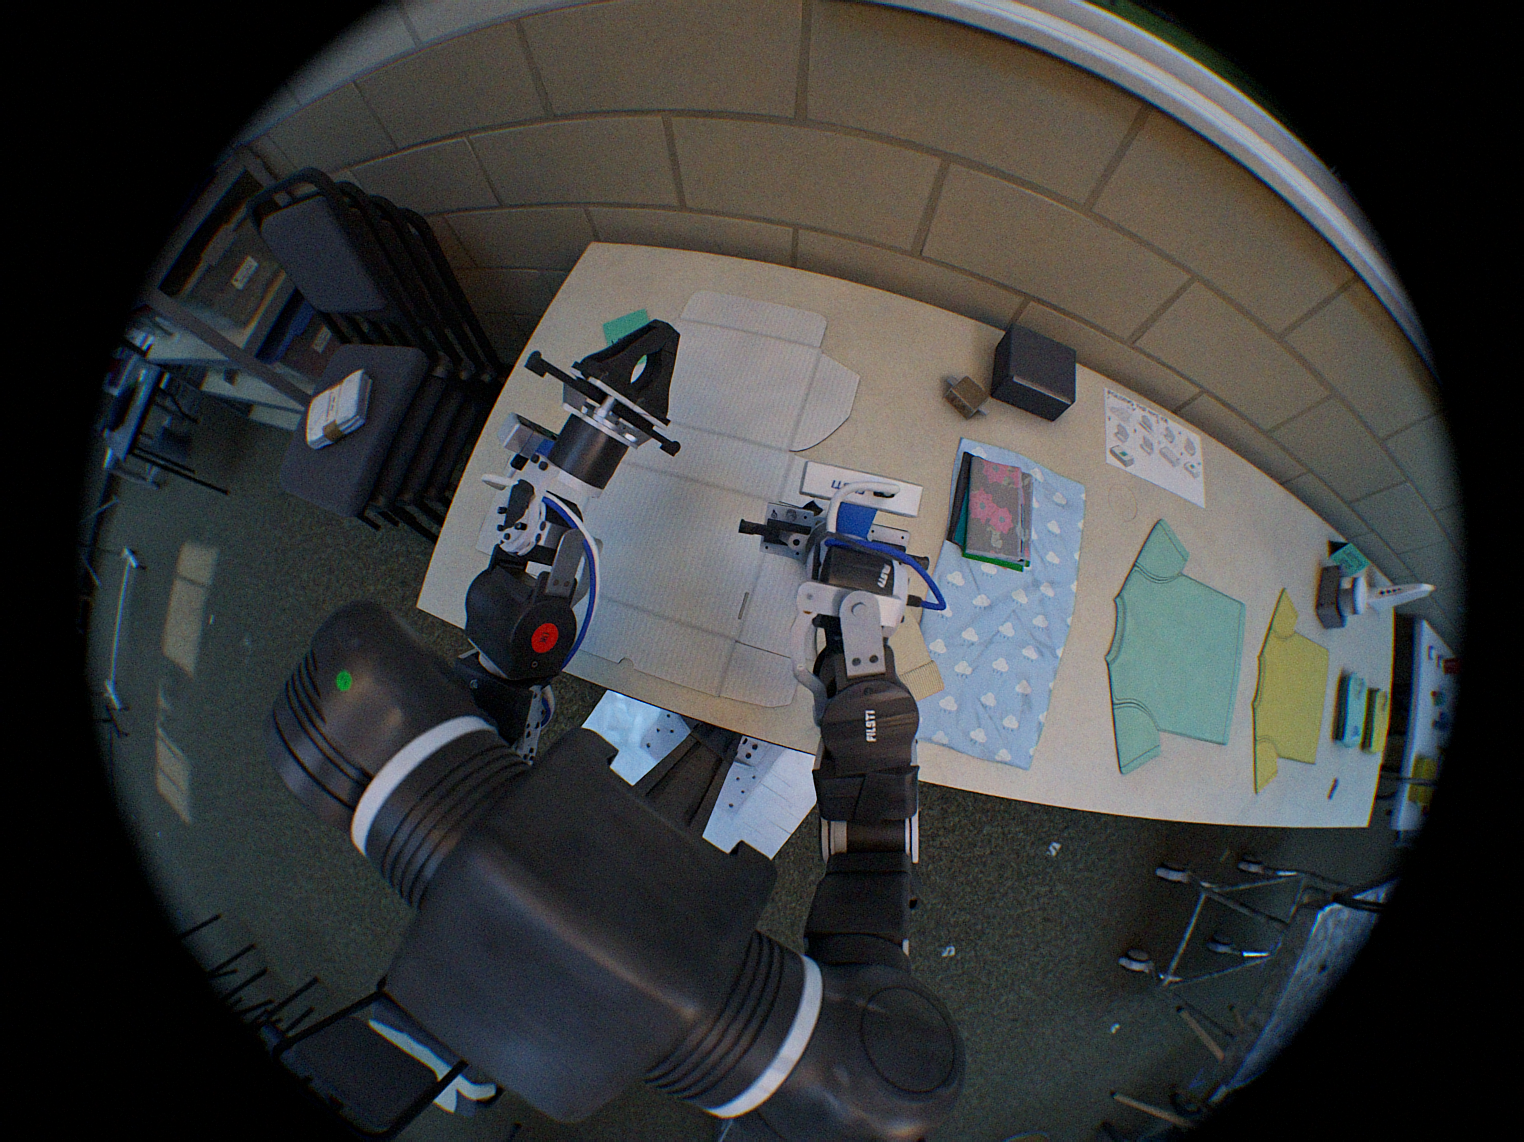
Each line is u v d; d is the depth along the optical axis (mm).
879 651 289
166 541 1440
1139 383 702
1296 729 578
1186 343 554
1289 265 305
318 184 363
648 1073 122
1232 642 613
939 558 642
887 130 439
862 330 707
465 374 916
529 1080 99
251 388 1025
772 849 824
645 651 621
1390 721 943
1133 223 416
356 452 736
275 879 1152
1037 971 1153
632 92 434
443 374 840
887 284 739
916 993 174
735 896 189
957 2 218
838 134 467
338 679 152
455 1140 905
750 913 183
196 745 1240
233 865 1137
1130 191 373
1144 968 1030
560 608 365
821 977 173
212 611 1367
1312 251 259
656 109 465
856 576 299
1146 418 688
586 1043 104
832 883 281
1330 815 537
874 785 317
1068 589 634
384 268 605
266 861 1165
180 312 398
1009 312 695
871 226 621
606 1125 1014
